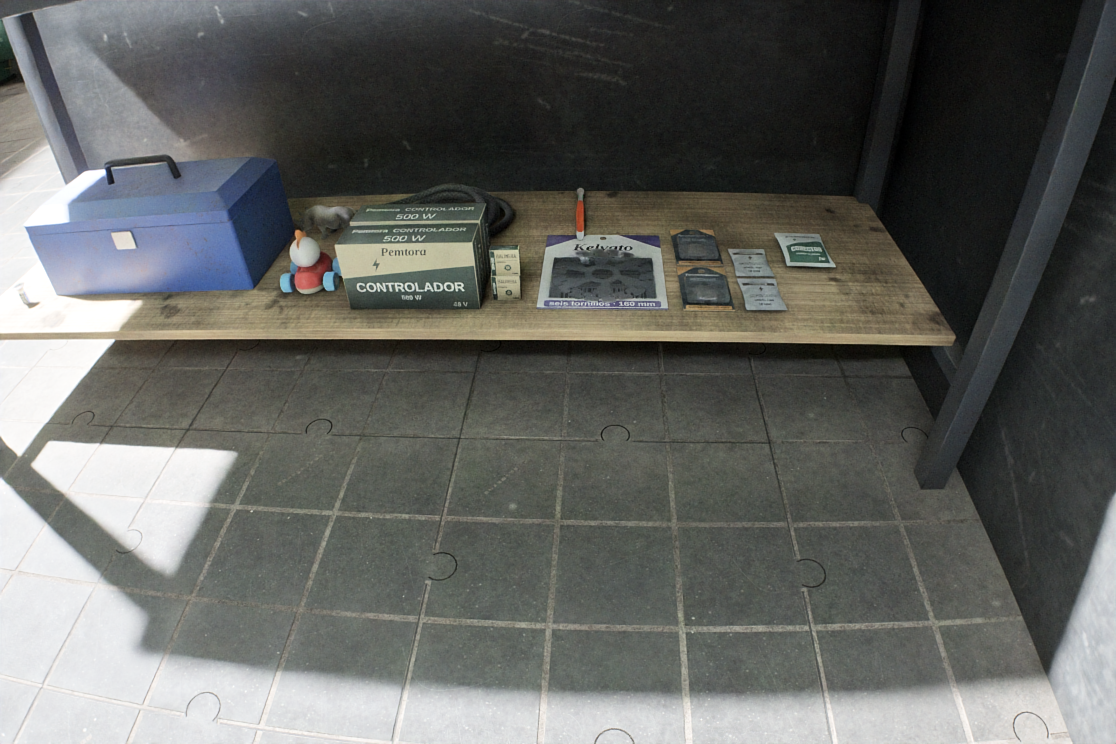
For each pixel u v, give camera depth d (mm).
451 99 1223
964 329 985
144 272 1045
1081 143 618
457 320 969
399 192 1351
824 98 1175
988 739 675
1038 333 789
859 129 1206
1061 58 704
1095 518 665
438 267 946
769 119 1210
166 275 1048
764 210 1213
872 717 713
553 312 976
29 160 2394
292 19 1131
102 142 1291
